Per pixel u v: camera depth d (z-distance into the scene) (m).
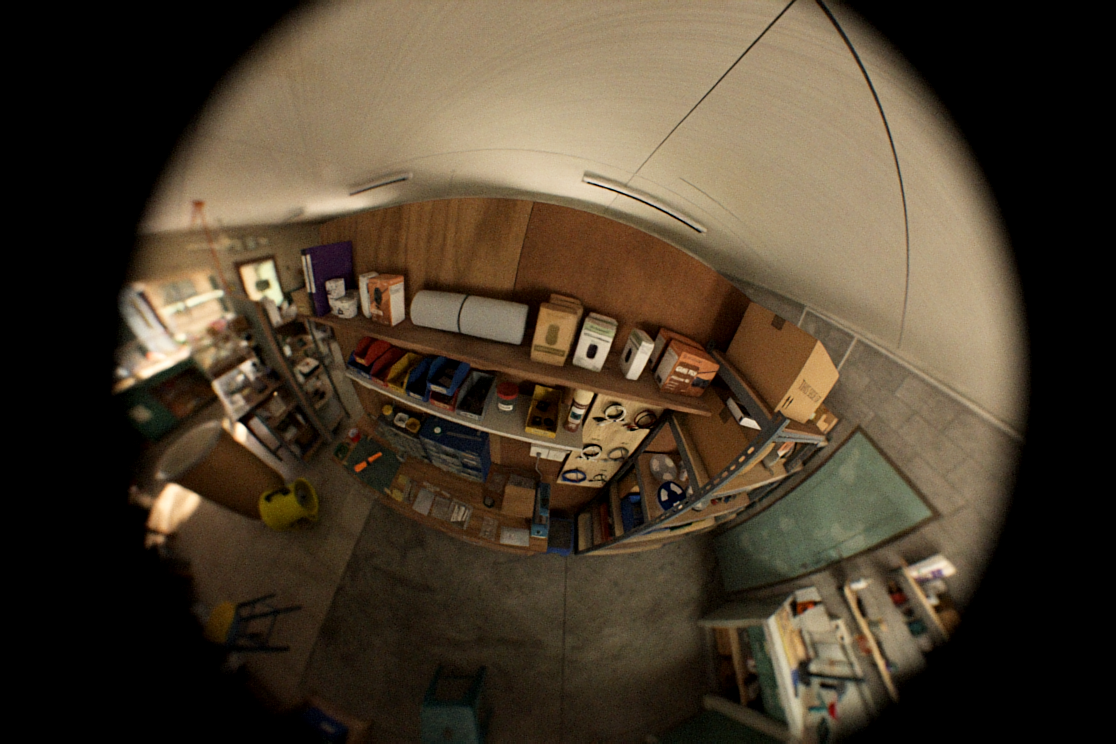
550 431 0.637
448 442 0.807
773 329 0.380
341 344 0.642
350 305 0.373
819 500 0.527
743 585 0.728
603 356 0.500
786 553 0.562
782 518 0.795
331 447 1.005
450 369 0.668
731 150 0.261
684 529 0.921
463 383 0.663
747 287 1.870
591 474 1.101
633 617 0.779
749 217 0.623
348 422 1.348
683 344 0.525
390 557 0.674
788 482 0.908
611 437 0.898
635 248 0.490
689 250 2.365
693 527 0.932
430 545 0.949
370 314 0.432
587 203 1.942
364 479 0.618
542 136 0.568
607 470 1.074
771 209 0.416
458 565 0.917
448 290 0.557
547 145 0.670
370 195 1.008
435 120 0.288
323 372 1.548
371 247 0.405
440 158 0.704
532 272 0.540
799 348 0.282
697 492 0.498
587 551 1.108
